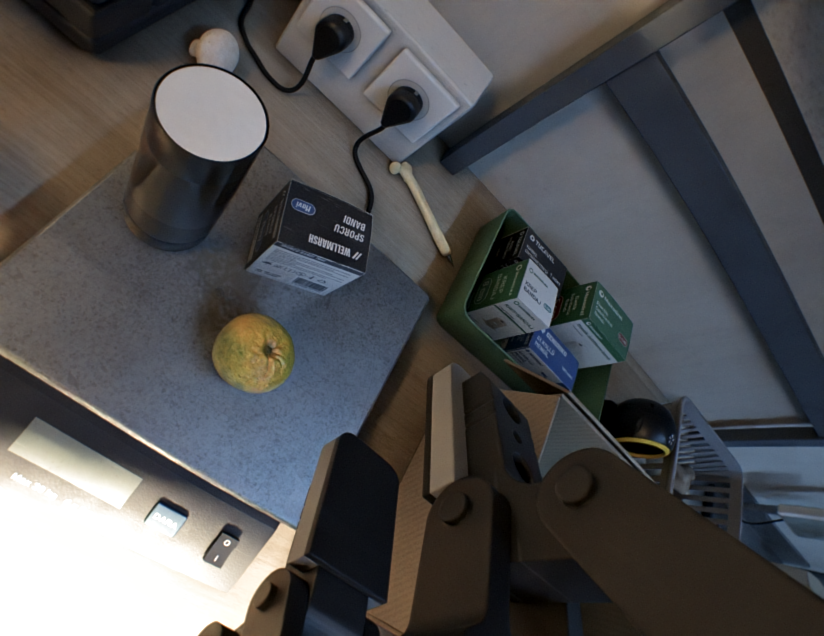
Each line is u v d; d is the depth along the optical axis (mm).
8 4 355
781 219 533
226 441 337
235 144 239
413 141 534
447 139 664
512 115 538
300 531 89
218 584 340
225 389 345
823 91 414
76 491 294
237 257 374
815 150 456
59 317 286
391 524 106
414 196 590
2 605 278
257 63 492
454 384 95
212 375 341
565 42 487
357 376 419
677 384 884
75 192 358
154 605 328
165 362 322
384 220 559
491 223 631
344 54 474
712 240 555
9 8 355
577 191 641
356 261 355
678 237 624
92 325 297
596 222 669
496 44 522
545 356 598
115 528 306
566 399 409
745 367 763
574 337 639
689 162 491
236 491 333
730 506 771
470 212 660
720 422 922
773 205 524
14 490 279
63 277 292
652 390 889
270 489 348
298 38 489
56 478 289
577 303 631
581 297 633
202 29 462
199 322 344
